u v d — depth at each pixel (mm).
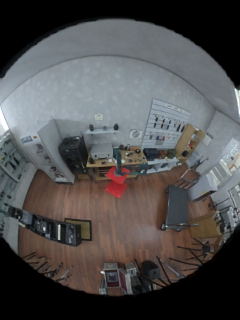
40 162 1143
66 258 469
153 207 1464
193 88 712
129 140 1668
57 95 780
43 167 1226
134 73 717
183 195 1335
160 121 1346
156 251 687
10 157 863
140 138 1650
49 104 836
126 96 1005
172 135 1630
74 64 492
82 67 564
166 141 1762
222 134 894
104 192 1743
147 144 1775
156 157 1750
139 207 1489
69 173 1661
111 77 758
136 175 1928
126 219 1298
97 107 1091
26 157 1443
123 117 1278
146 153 1635
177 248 591
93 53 395
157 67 593
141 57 464
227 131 678
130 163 1403
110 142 1650
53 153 1089
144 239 945
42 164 1202
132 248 819
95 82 786
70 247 701
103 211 1411
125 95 991
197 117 1227
